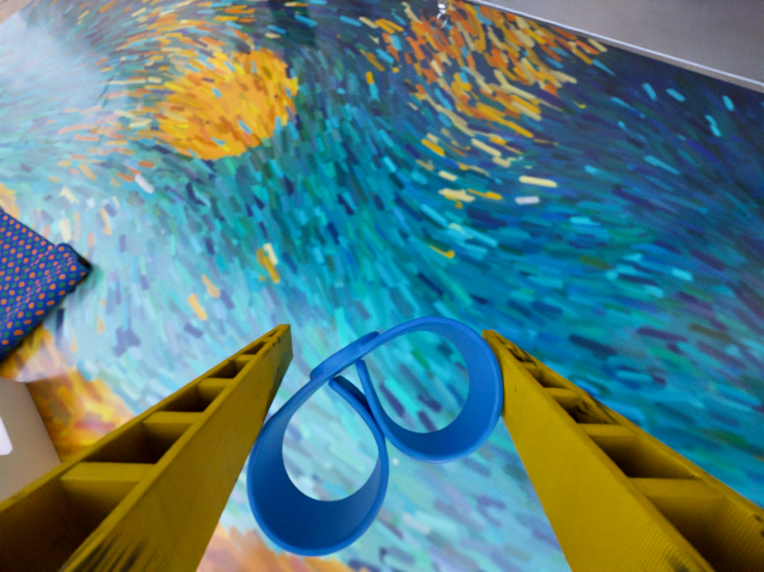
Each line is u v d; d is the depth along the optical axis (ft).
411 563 0.747
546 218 1.017
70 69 1.490
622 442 0.176
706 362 0.837
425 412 0.855
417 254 1.014
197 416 0.179
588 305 0.913
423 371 0.891
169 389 0.937
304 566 0.763
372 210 1.084
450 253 1.005
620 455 0.179
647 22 1.447
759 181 0.997
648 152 1.067
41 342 1.025
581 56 1.239
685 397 0.814
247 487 0.243
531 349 0.886
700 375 0.828
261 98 1.314
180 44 1.481
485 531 0.755
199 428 0.168
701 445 0.776
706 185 1.008
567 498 0.177
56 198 1.227
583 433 0.173
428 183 1.102
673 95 1.137
